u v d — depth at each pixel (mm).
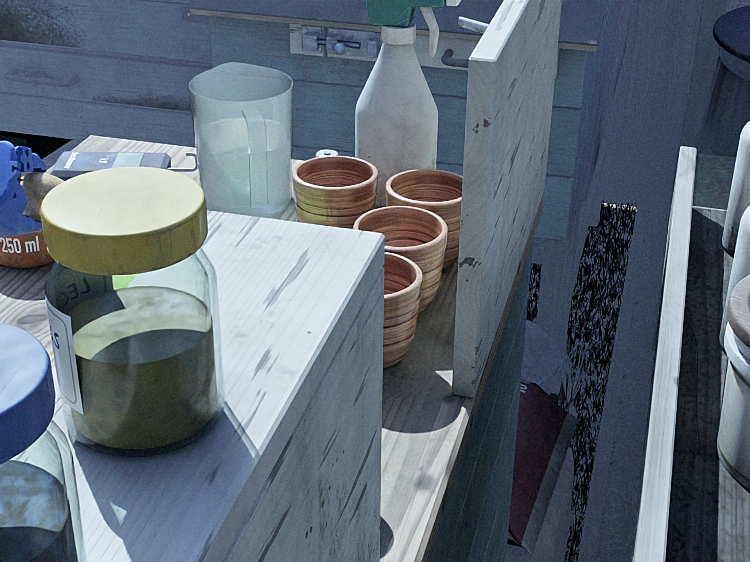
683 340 1093
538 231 1886
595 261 3028
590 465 2307
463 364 994
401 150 1281
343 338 527
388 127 1270
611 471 2282
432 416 985
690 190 1210
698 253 1241
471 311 967
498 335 1121
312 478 508
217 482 414
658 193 3265
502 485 1435
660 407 881
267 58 1864
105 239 382
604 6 1735
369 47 1768
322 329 503
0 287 1165
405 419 982
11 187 892
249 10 1793
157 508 402
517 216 1139
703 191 1700
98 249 385
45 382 313
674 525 872
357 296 542
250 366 478
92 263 388
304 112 1893
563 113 1781
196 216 398
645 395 2505
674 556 843
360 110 1283
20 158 910
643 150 3223
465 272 951
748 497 900
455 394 1011
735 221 1218
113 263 386
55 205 400
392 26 1235
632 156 3233
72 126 2462
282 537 474
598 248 3111
